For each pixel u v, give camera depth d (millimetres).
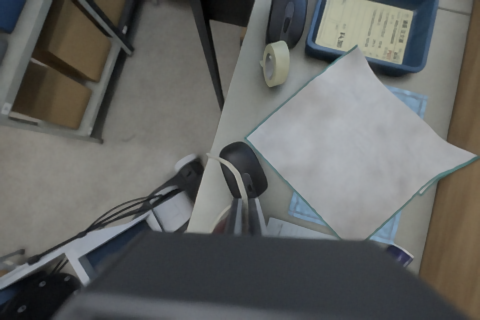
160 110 1111
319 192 203
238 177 116
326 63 221
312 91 207
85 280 256
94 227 294
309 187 204
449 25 219
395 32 209
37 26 650
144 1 1178
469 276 157
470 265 159
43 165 1113
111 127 1115
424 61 191
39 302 223
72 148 1115
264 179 186
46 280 244
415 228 201
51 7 741
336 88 210
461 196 179
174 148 1088
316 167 206
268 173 213
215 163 216
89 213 1076
